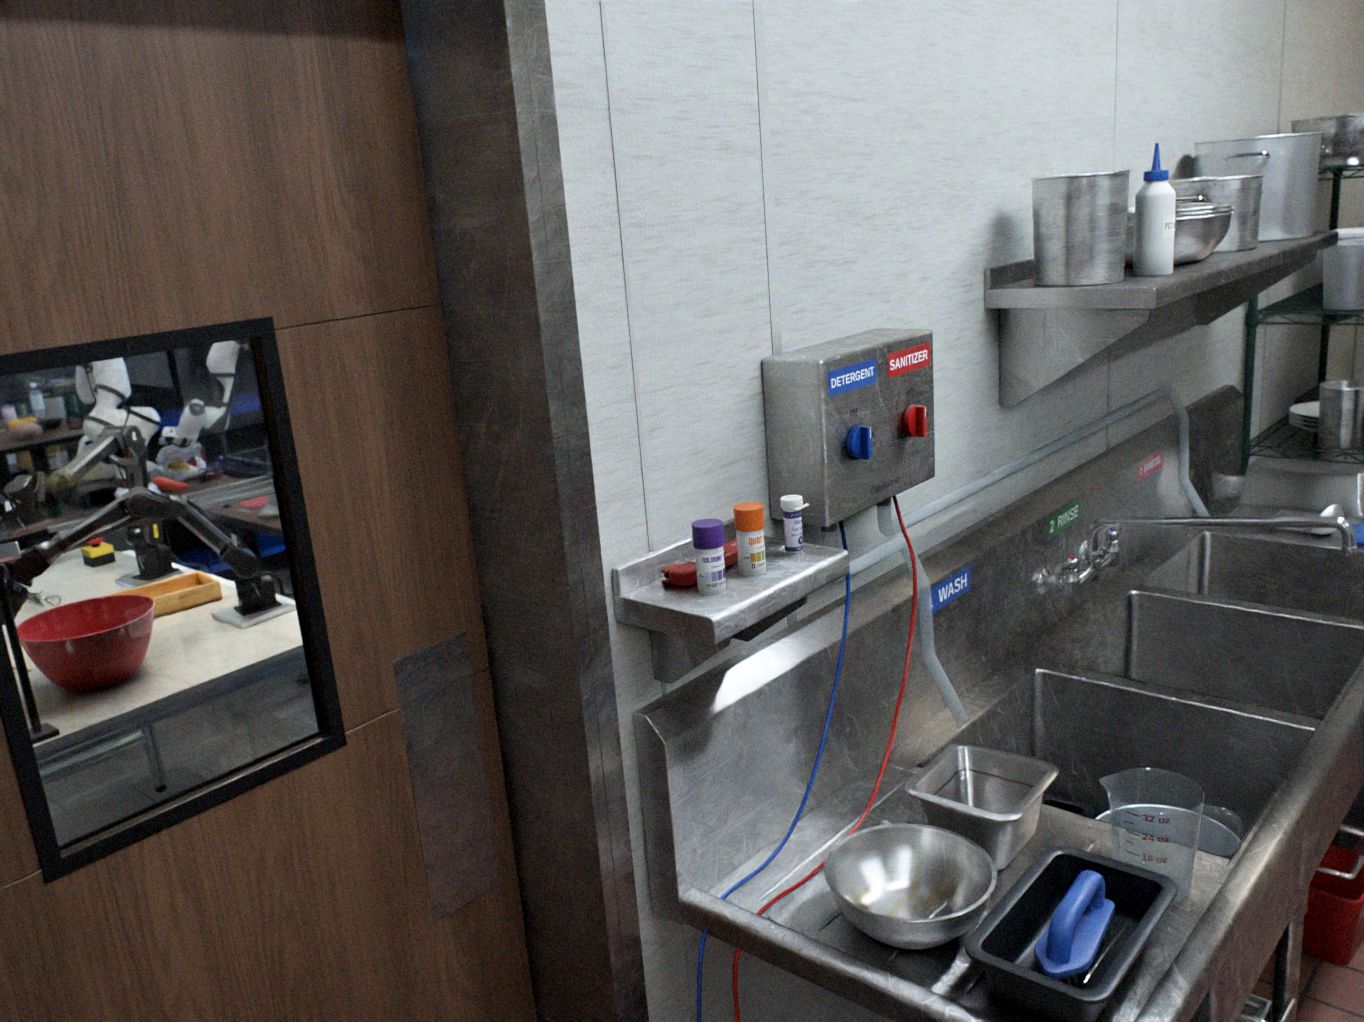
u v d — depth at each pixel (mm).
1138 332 2618
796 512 1471
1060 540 2279
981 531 2061
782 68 1515
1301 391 3824
